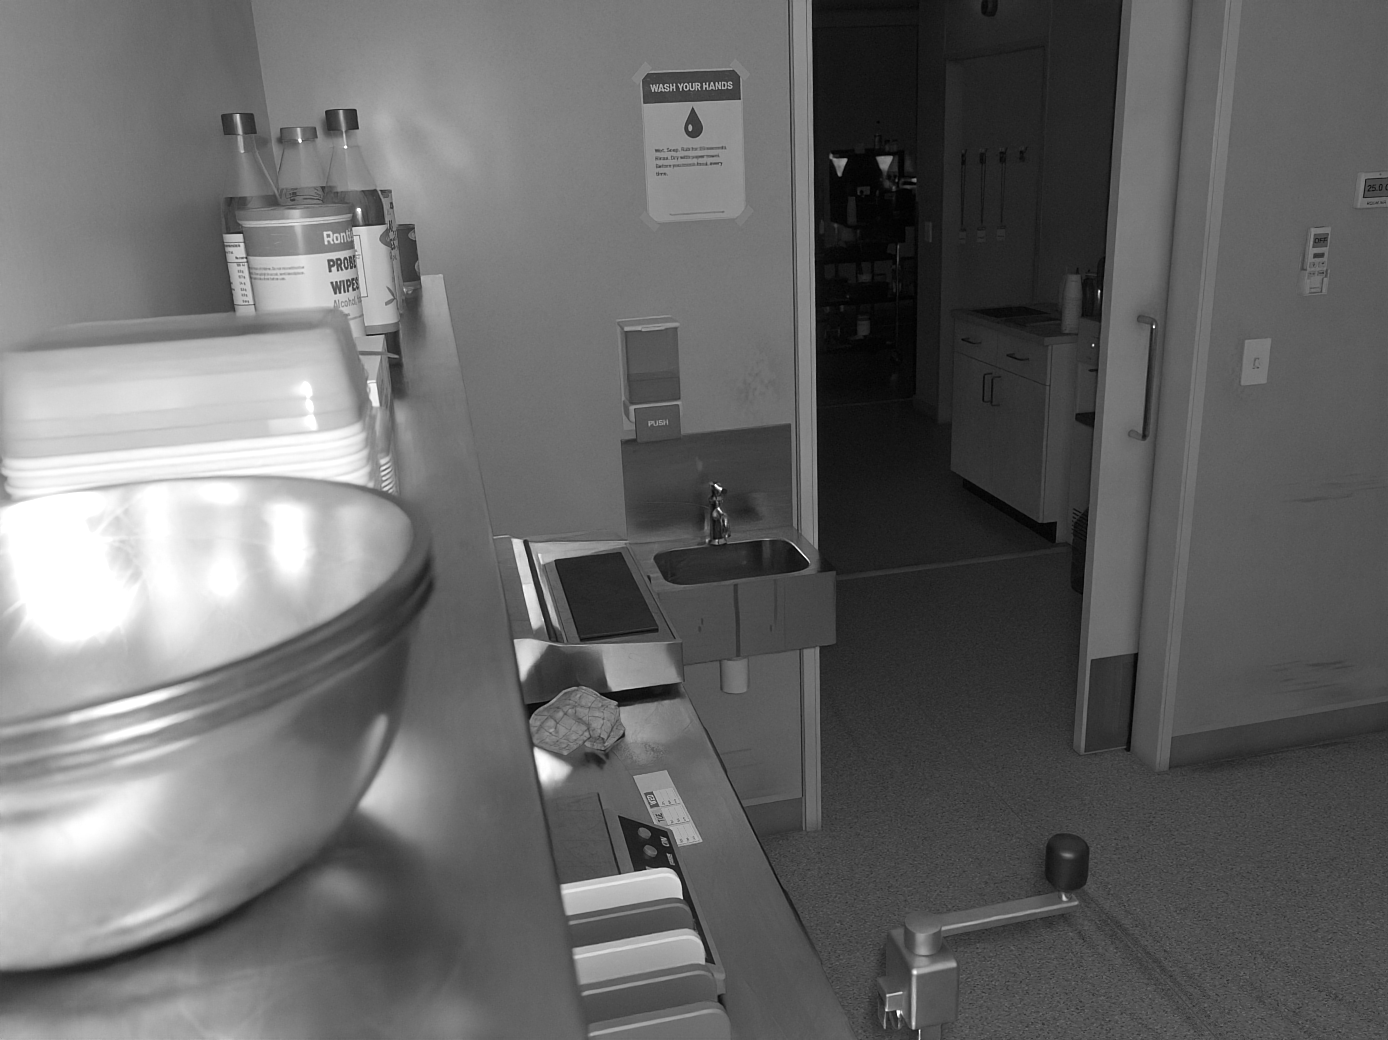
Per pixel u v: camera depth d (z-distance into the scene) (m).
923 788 3.222
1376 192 2.835
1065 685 3.770
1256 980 2.452
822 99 10.976
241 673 0.314
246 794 0.333
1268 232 2.828
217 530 0.500
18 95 0.848
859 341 8.873
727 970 1.233
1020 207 7.147
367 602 0.352
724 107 2.455
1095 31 5.048
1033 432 4.954
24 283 0.816
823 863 2.913
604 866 1.250
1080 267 5.375
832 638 2.524
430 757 0.482
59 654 0.482
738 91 2.452
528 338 2.514
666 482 2.669
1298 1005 2.379
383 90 2.305
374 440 0.660
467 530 0.766
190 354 0.642
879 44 10.938
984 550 4.995
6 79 0.826
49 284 0.868
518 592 1.965
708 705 2.882
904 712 3.645
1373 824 2.965
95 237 1.002
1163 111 2.804
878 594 4.577
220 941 0.375
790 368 2.665
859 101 11.057
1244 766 3.255
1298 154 2.783
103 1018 0.344
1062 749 3.387
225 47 1.837
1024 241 7.220
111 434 0.562
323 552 0.486
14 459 0.557
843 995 2.465
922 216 7.025
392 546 0.450
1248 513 3.063
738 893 1.357
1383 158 2.836
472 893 0.393
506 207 2.422
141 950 0.373
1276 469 3.041
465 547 0.734
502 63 2.337
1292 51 2.700
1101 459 3.057
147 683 0.488
